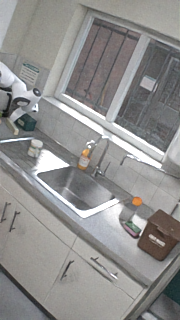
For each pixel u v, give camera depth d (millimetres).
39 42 2336
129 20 1940
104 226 1570
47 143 2238
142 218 1789
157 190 1908
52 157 2073
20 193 1766
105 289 1496
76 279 1601
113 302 1476
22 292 2005
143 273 1332
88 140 2163
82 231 1495
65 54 2312
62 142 2298
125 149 1990
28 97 1893
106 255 1466
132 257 1415
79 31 2265
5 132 2126
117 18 2068
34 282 1810
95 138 2128
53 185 2009
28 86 2439
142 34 1983
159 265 1428
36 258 1763
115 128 2189
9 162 1779
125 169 2022
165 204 1886
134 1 1839
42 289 1776
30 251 1785
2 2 1734
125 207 1669
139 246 1504
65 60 2352
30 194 1717
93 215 1625
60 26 2201
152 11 1781
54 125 2324
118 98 2147
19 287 2015
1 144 1949
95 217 1615
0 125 2200
